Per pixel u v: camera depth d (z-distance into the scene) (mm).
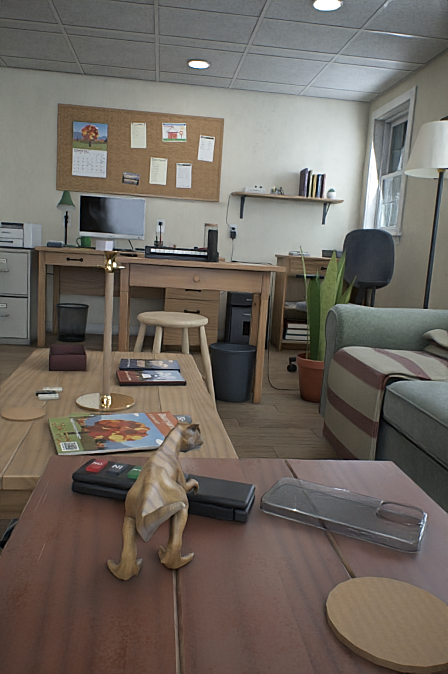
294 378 3662
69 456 640
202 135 4707
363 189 4899
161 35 3564
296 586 419
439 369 1897
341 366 2139
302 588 417
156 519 310
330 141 4846
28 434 1120
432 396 1562
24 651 335
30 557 434
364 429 1878
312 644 358
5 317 4127
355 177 4922
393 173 4473
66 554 442
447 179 3455
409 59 3713
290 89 4586
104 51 3947
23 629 354
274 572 435
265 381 3527
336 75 4148
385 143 4687
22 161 4592
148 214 4775
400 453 1716
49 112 4554
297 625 375
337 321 2309
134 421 1214
